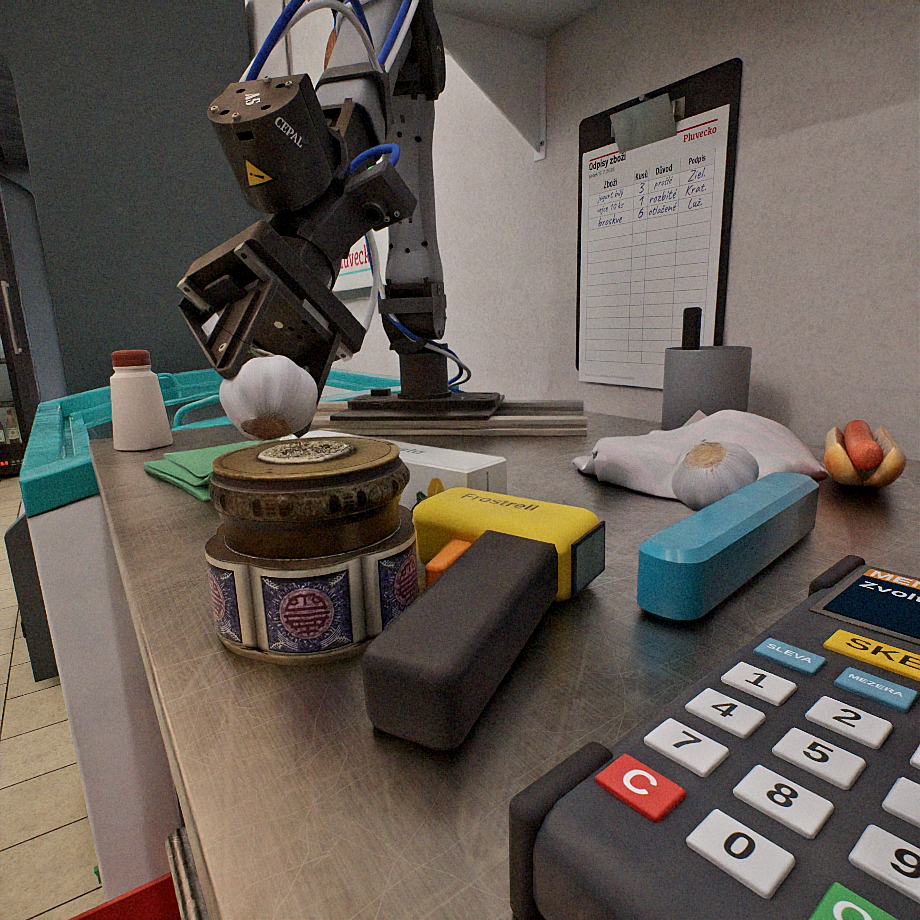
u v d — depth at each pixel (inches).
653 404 30.02
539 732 7.70
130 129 63.98
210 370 68.11
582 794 5.15
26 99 59.01
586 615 10.66
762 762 5.45
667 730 5.81
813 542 13.64
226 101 15.07
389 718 7.49
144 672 34.42
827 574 9.15
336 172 16.99
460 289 42.65
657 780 5.20
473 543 10.79
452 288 43.48
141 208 65.79
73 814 51.13
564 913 4.79
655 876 4.39
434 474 14.40
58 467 30.55
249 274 14.71
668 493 17.10
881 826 4.74
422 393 29.27
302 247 16.03
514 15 29.84
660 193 27.62
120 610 33.15
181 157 66.96
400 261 27.28
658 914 4.19
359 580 9.43
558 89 32.15
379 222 16.09
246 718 8.16
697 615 10.09
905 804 4.86
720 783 5.22
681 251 27.16
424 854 5.99
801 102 22.28
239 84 15.58
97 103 62.07
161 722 8.83
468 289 41.83
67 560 31.34
